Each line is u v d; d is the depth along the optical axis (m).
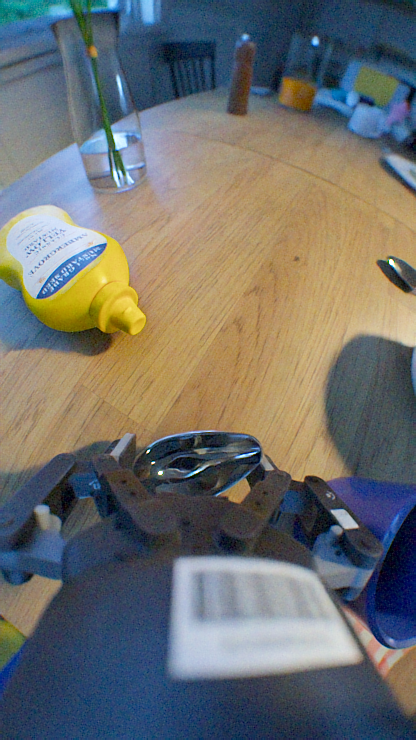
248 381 0.185
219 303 0.208
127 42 0.432
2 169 0.462
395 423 0.180
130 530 0.065
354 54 0.964
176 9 0.415
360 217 0.278
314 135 0.393
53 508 0.074
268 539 0.068
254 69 1.051
